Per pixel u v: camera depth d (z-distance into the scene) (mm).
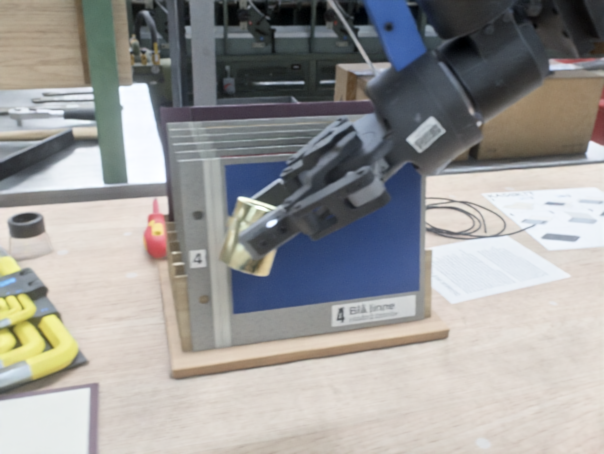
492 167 1191
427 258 637
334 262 606
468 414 540
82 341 615
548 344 638
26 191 960
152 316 659
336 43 4787
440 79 379
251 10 4526
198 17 922
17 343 601
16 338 609
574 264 799
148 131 1256
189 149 590
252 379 572
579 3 371
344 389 564
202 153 571
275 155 567
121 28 955
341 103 719
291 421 525
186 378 570
